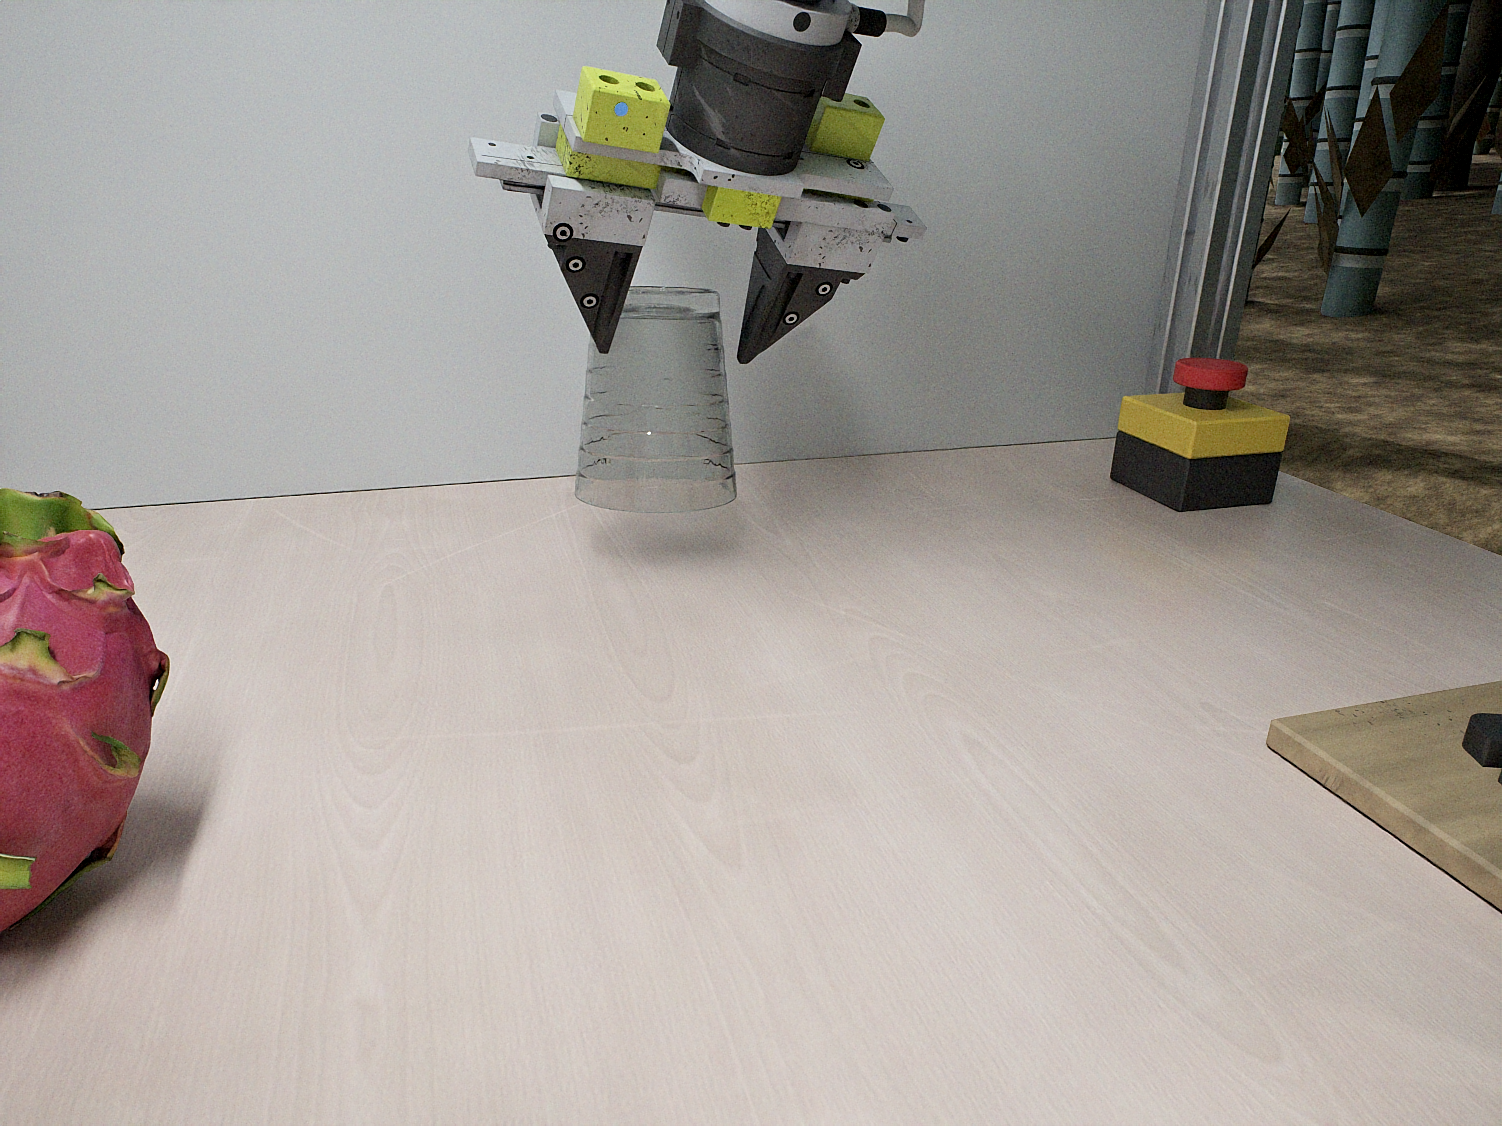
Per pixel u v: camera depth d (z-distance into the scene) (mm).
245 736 358
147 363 550
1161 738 368
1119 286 709
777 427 671
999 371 705
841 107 435
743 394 656
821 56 381
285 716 370
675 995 253
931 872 298
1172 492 602
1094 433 747
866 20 410
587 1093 226
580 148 386
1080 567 518
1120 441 644
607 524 563
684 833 312
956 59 619
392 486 612
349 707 377
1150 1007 252
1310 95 5020
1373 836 318
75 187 512
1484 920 284
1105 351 725
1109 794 336
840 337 662
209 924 272
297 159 536
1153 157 681
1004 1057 238
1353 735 350
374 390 589
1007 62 629
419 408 600
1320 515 600
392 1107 222
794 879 294
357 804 323
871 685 400
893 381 684
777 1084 230
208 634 430
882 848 307
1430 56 2855
